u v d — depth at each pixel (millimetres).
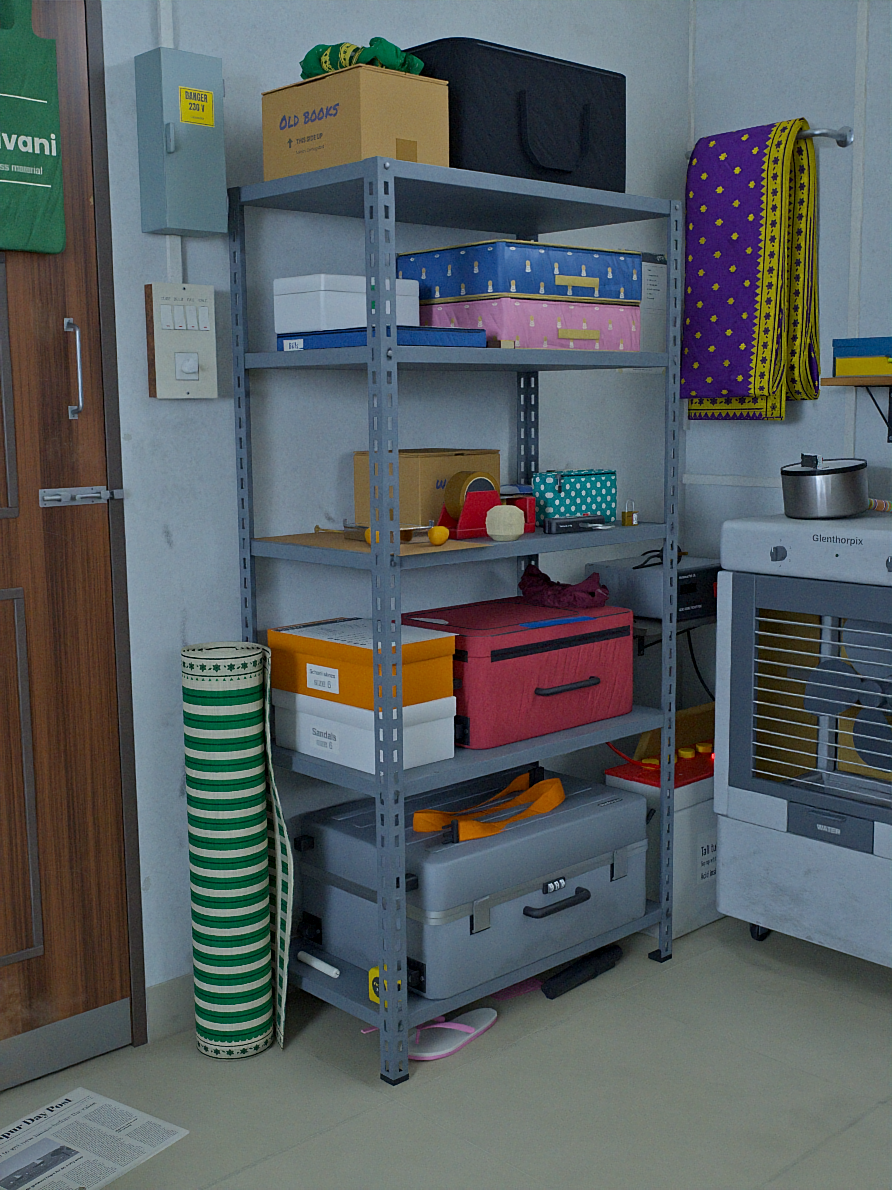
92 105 2315
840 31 3090
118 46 2337
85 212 2326
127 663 2467
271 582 2669
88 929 2466
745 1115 2294
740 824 2929
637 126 3279
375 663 2317
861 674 2845
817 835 2789
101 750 2448
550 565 3219
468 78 2413
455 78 2410
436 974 2465
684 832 3022
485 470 2698
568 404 3207
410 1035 2598
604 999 2744
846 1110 2306
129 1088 2408
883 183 3052
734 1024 2628
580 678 2725
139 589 2469
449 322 2595
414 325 2557
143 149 2367
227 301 2537
